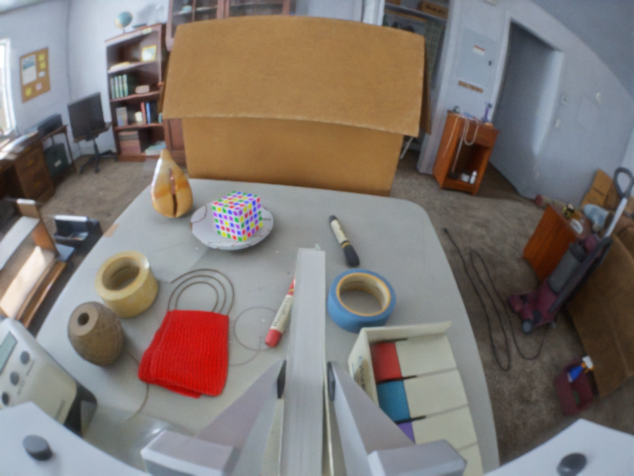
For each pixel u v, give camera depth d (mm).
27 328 716
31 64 1167
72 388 174
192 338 319
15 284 813
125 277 393
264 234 503
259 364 321
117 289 374
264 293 416
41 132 1552
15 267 1067
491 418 251
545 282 1114
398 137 649
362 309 408
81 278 372
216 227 477
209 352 309
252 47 491
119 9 1528
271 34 480
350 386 93
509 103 2852
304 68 509
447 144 2255
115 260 365
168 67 548
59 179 2117
